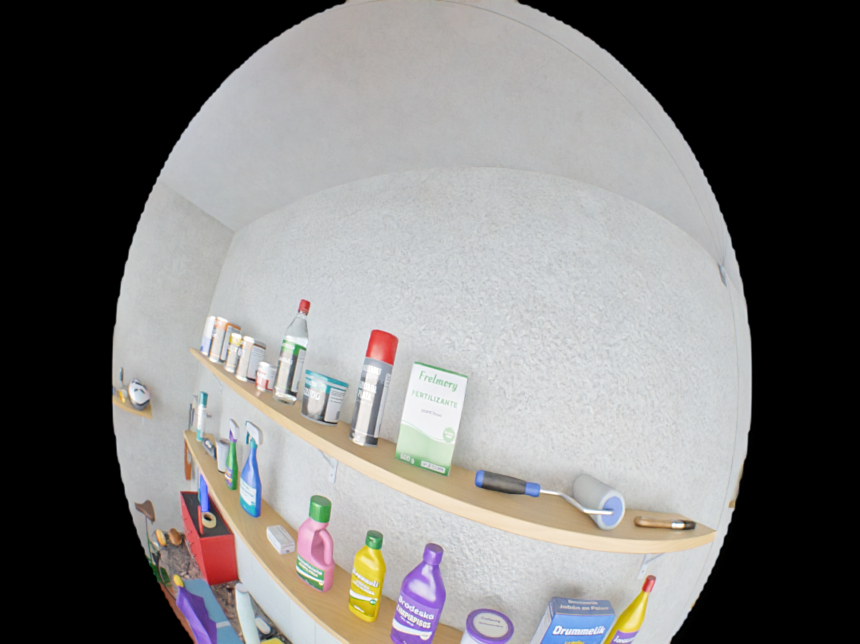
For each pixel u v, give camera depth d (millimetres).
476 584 524
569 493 491
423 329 663
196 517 735
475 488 424
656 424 429
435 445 461
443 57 335
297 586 478
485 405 585
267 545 563
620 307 499
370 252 765
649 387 449
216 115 301
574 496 454
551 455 519
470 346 616
